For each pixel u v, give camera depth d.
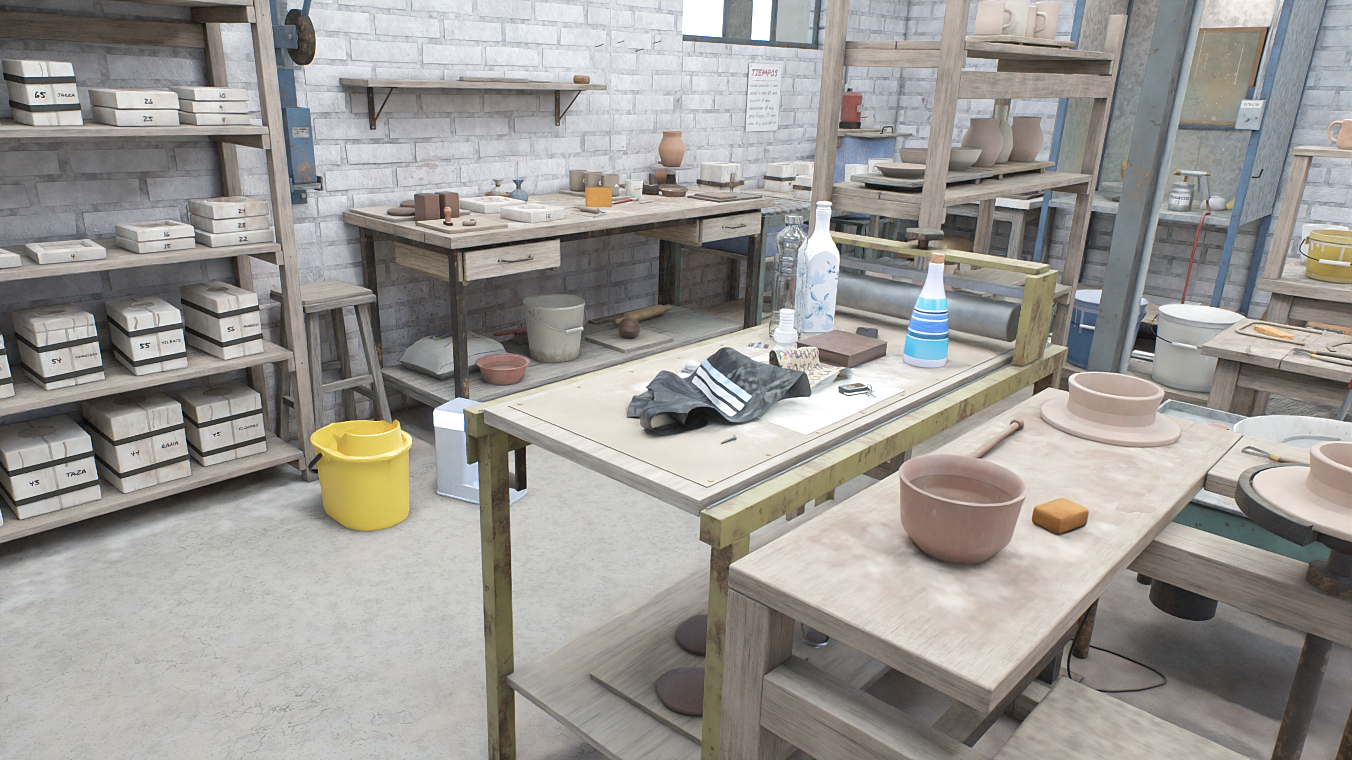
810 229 2.756
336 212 3.503
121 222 2.984
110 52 2.856
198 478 2.967
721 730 1.323
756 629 1.230
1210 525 2.090
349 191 3.526
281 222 2.942
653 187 4.271
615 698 1.837
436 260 3.240
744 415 1.645
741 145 5.172
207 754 1.973
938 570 1.244
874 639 1.099
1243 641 2.500
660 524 3.017
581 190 4.207
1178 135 5.180
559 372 3.726
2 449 2.635
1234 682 2.327
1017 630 1.115
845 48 2.604
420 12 3.564
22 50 2.700
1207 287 5.261
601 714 1.791
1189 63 1.811
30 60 2.506
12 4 2.659
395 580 2.644
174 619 2.436
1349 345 2.797
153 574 2.642
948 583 1.212
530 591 2.608
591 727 1.755
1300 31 4.401
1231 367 2.755
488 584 1.820
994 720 1.726
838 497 3.255
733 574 1.237
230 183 3.143
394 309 3.788
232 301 2.940
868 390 1.802
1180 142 5.181
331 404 3.683
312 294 3.278
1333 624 1.294
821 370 1.869
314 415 3.292
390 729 2.057
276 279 3.395
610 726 1.759
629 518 3.051
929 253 2.160
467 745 2.016
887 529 1.351
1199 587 1.400
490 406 1.706
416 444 3.588
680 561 2.793
